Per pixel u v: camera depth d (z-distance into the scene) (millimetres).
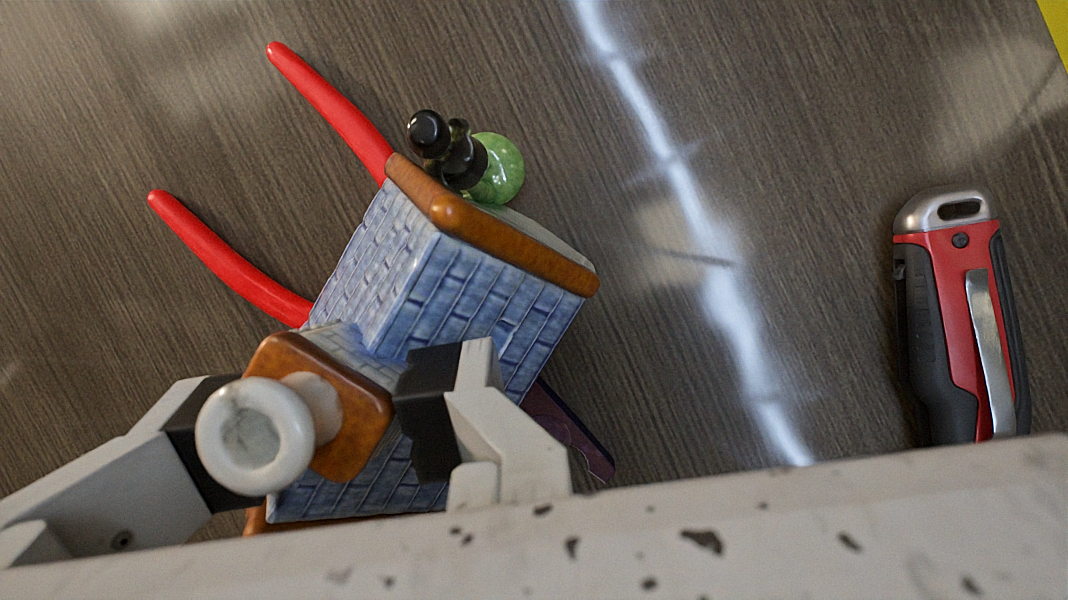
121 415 232
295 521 106
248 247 220
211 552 52
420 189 104
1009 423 174
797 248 201
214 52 215
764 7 195
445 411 85
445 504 135
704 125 200
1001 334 177
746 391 207
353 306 115
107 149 222
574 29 202
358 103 211
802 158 198
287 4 211
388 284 103
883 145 195
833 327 202
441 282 101
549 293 122
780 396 206
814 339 203
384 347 100
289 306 210
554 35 202
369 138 202
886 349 201
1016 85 190
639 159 203
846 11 193
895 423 203
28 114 224
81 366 231
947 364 179
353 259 129
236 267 212
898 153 195
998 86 190
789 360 204
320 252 218
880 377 202
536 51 203
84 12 218
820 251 200
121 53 218
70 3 219
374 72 210
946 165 194
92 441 234
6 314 233
